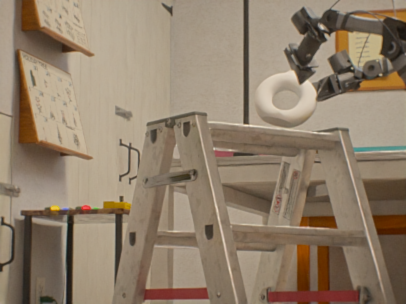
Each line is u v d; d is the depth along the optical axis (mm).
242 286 2406
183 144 2585
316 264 5167
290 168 2909
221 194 2489
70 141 4023
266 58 5343
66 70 4218
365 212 2687
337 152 2766
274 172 3303
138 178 2734
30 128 3804
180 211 5364
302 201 2895
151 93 5135
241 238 2502
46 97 3921
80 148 4099
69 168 4221
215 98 5385
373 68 4121
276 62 5328
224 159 3345
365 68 4113
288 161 2918
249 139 2649
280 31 5341
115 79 4706
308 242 2599
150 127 2707
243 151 2812
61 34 3963
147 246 2699
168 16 5405
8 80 3757
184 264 5329
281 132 2676
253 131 2632
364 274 2657
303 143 2728
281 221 2924
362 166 3231
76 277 4252
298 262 4663
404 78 3592
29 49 3919
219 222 2452
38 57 3987
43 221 3983
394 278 5068
